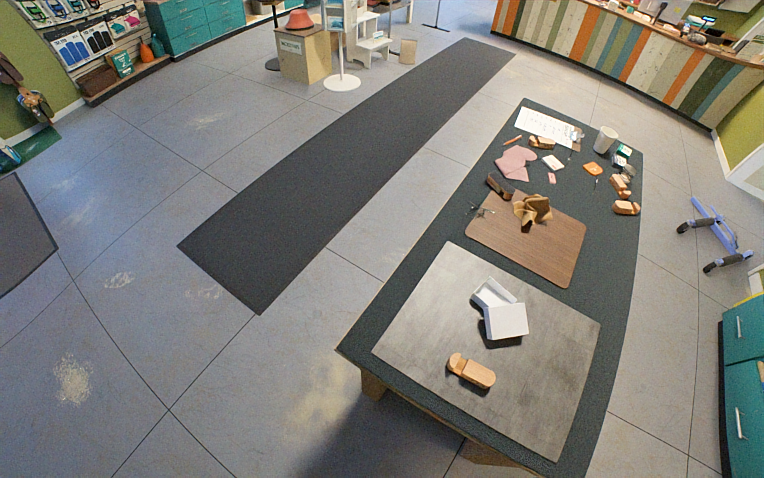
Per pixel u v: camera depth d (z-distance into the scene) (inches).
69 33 95.75
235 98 114.15
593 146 53.00
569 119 58.22
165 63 134.75
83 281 65.88
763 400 44.76
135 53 127.69
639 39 125.06
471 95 121.04
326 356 60.56
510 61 146.49
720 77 112.61
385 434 52.81
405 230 79.48
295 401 55.31
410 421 54.27
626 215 43.42
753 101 105.80
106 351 56.83
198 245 73.87
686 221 81.01
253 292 67.51
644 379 58.46
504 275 36.24
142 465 45.25
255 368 58.31
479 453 41.91
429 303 33.83
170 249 72.98
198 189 85.08
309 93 116.58
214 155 93.82
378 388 44.21
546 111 59.15
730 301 70.29
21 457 42.99
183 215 79.38
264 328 63.15
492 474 48.95
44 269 66.70
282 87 119.20
